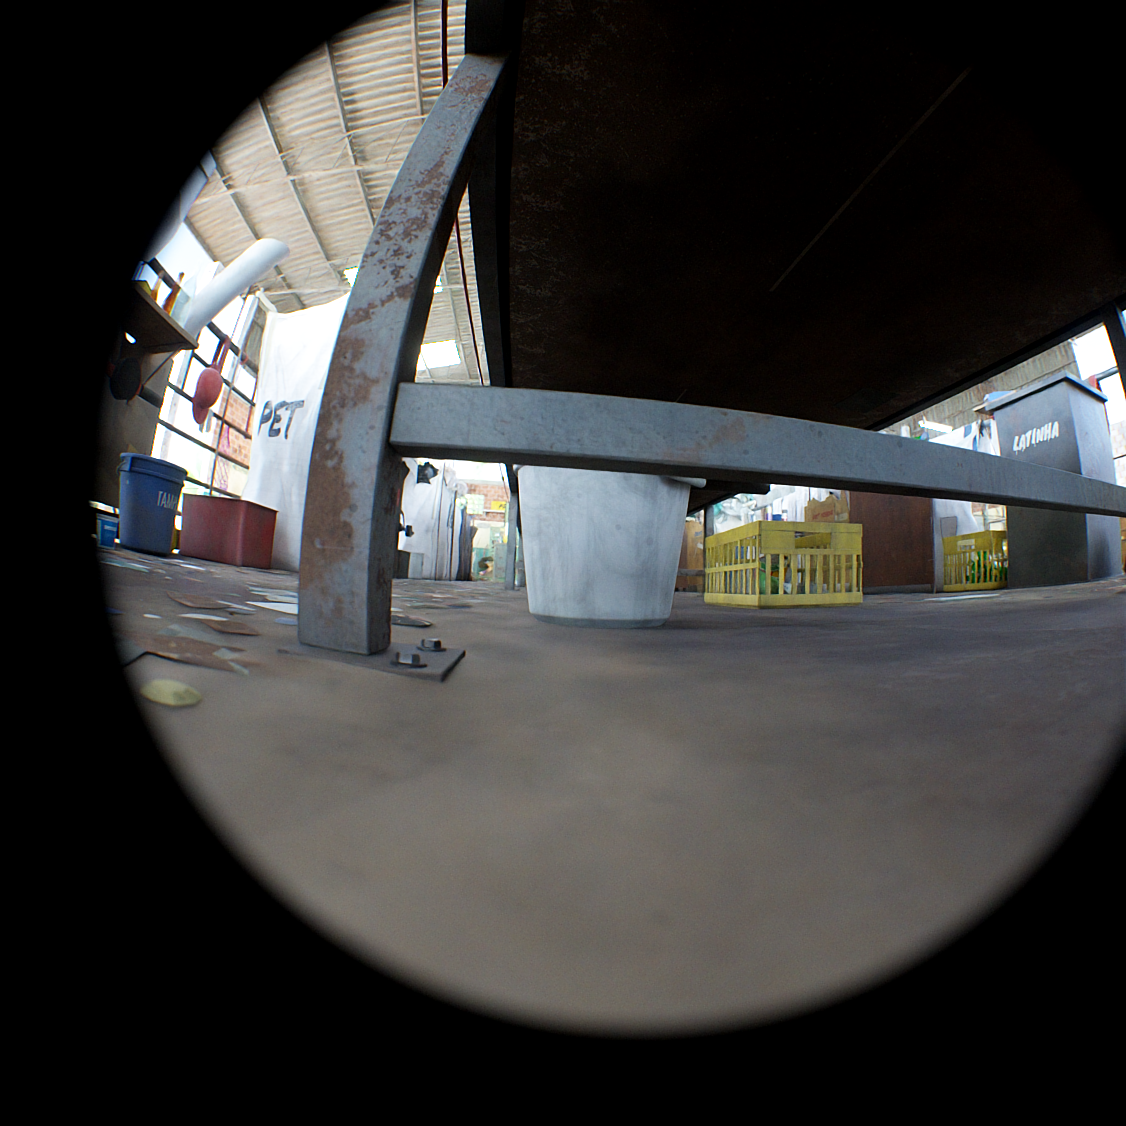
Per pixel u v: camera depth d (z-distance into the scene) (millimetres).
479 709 189
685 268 785
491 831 84
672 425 310
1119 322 574
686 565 6286
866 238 646
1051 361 11553
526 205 622
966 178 458
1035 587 1564
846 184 538
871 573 2714
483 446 282
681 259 760
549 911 57
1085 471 1390
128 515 740
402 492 3544
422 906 51
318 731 121
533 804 102
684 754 148
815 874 67
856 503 2931
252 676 153
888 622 666
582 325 992
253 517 1410
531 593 702
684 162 538
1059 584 1431
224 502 1323
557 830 89
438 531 4845
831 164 506
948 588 2119
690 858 79
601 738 164
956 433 2785
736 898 62
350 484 254
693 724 186
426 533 4949
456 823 85
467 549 8041
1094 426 1476
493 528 19325
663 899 63
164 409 6861
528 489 704
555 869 72
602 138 497
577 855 78
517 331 1013
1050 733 107
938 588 2356
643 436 304
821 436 333
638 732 174
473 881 63
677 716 199
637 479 669
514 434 287
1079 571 1353
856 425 1528
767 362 1131
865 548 2801
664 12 302
